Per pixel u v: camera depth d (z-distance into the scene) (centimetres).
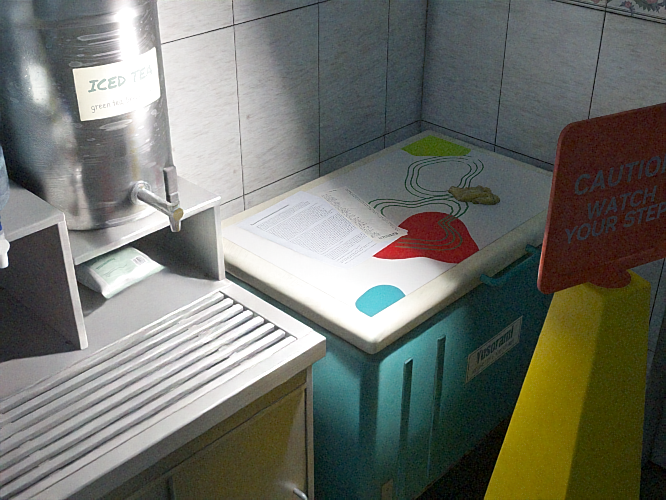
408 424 164.4
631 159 113.3
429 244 171.5
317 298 154.8
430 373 164.3
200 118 179.4
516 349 190.2
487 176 198.7
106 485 114.7
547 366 130.4
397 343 152.7
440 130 233.9
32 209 125.4
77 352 136.3
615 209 116.5
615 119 107.9
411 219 180.5
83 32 120.3
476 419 188.0
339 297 154.9
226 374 131.8
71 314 133.9
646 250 123.8
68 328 137.0
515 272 166.2
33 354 135.8
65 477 113.4
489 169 202.1
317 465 172.9
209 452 133.6
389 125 228.0
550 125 208.2
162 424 121.8
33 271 138.7
